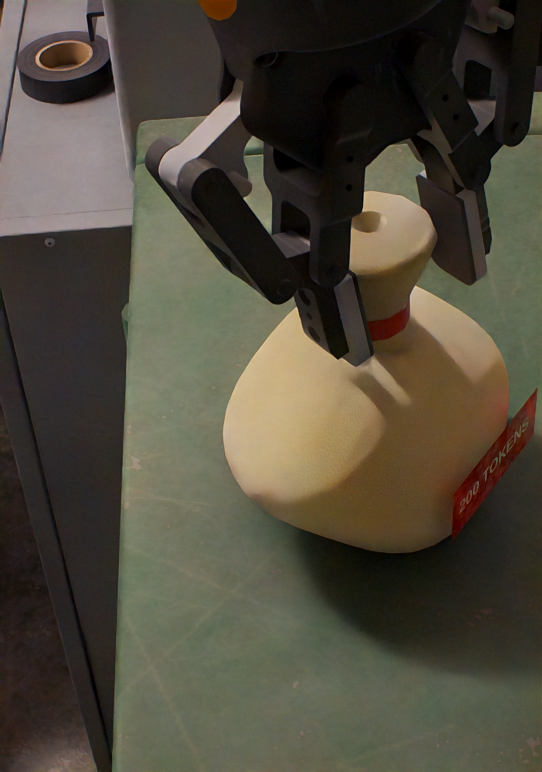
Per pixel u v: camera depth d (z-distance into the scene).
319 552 0.555
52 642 1.631
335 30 0.384
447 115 0.444
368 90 0.416
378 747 0.492
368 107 0.419
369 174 0.724
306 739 0.496
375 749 0.491
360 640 0.524
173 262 0.685
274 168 0.452
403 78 0.434
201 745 0.497
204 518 0.570
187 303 0.663
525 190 0.707
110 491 1.164
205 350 0.640
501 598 0.533
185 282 0.674
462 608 0.531
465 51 0.472
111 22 0.921
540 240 0.679
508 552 0.548
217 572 0.551
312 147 0.426
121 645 0.530
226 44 0.406
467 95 0.481
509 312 0.644
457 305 0.650
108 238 0.997
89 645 1.296
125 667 0.522
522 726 0.494
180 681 0.516
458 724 0.496
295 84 0.411
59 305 1.034
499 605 0.531
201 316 0.656
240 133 0.416
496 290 0.656
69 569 1.225
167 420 0.610
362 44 0.418
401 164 0.728
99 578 1.234
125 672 0.521
